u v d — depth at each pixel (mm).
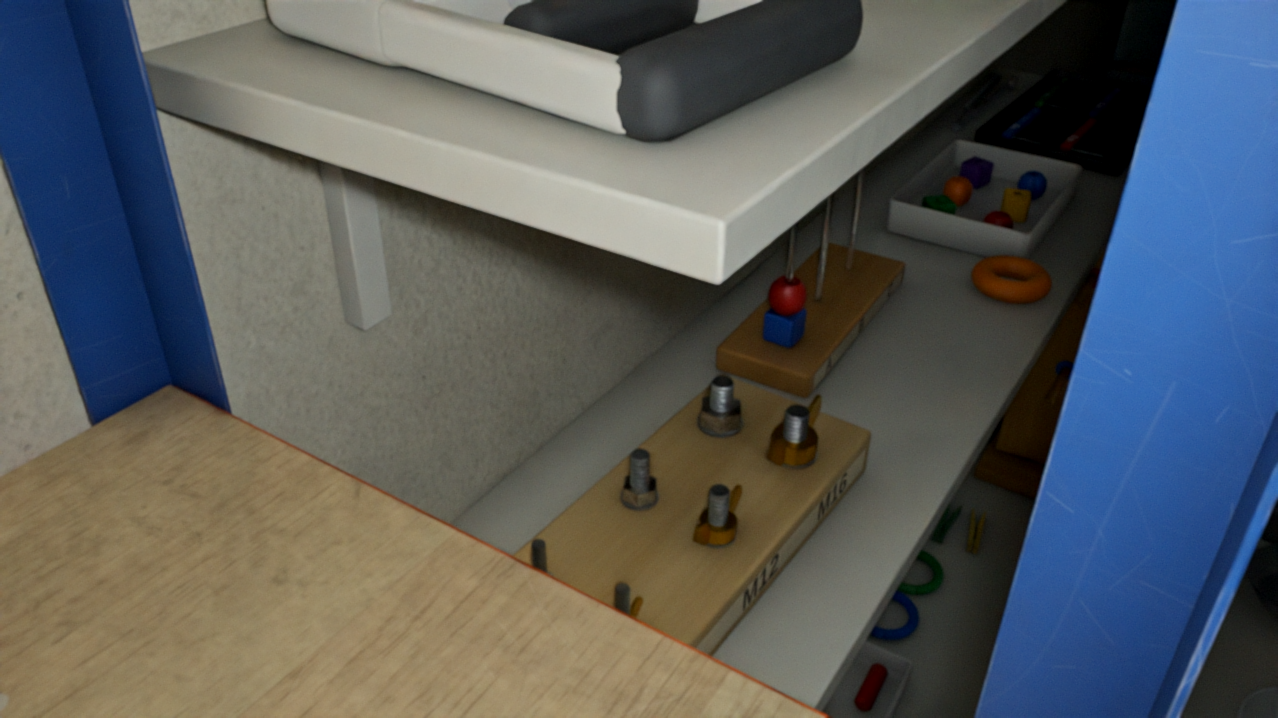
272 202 476
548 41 329
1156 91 179
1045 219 997
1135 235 192
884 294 904
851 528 674
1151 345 200
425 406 618
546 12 350
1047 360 1293
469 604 332
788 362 799
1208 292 189
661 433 699
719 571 590
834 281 908
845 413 781
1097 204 1100
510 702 301
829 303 875
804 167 312
